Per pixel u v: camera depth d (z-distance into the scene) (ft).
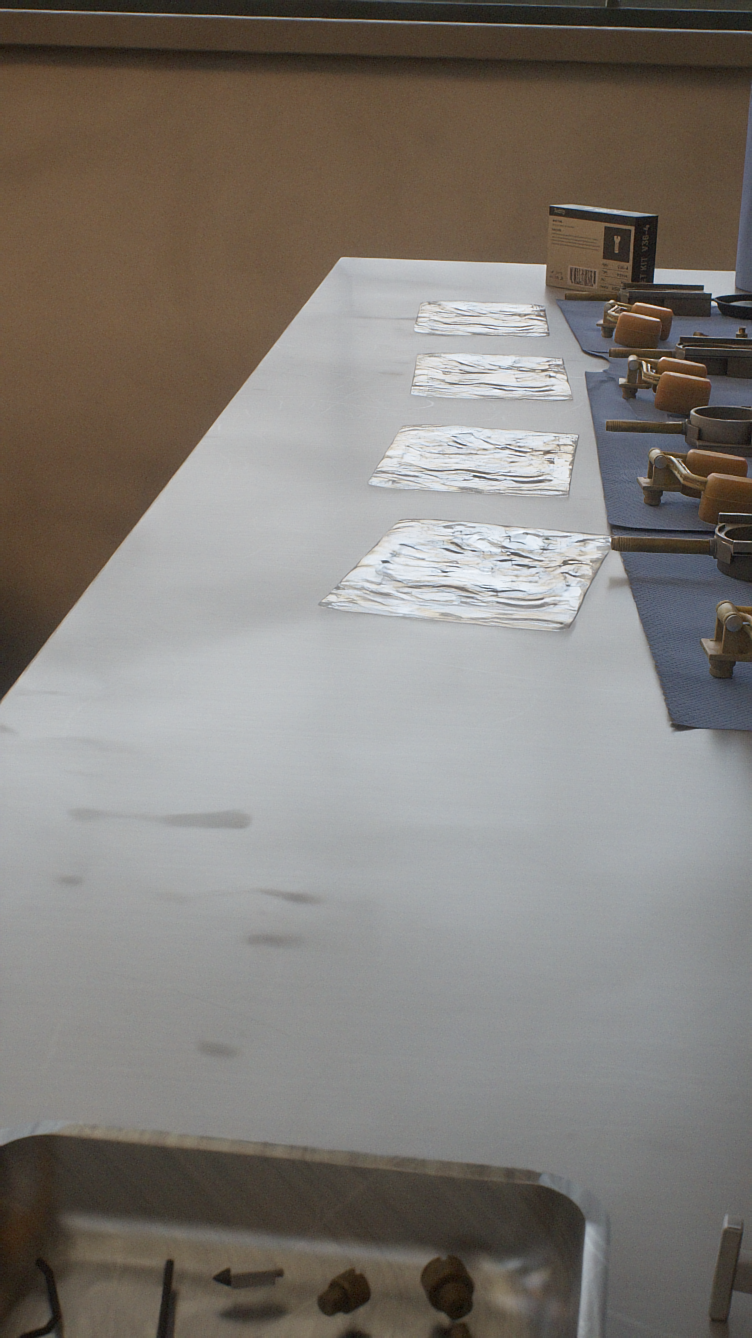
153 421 10.245
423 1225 1.099
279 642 2.204
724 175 9.653
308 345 4.126
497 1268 1.093
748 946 1.516
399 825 1.721
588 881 1.621
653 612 2.348
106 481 10.365
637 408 3.535
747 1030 1.390
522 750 1.904
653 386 3.635
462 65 9.576
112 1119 1.257
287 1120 1.261
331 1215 1.106
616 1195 1.192
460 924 1.538
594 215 4.956
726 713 2.018
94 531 10.456
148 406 10.221
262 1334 1.052
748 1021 1.403
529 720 1.985
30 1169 1.119
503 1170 1.097
